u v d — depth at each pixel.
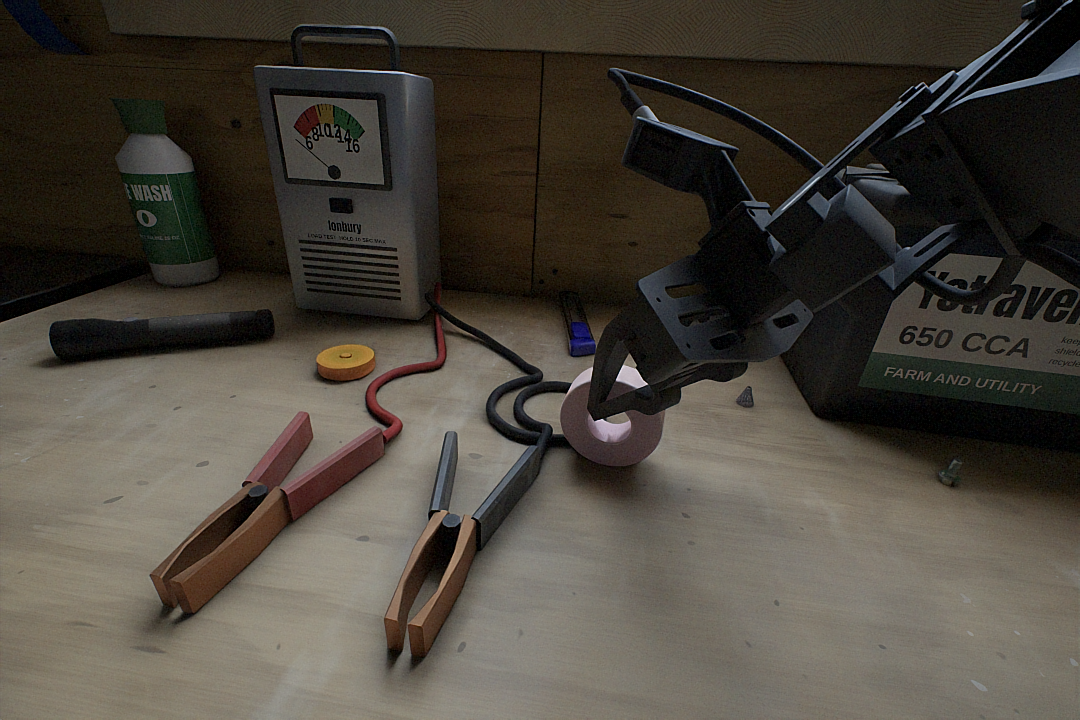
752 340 0.241
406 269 0.516
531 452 0.311
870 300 0.197
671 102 0.535
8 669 0.203
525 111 0.560
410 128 0.458
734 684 0.212
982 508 0.321
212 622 0.226
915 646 0.232
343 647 0.218
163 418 0.366
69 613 0.226
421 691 0.204
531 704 0.201
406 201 0.483
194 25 0.554
